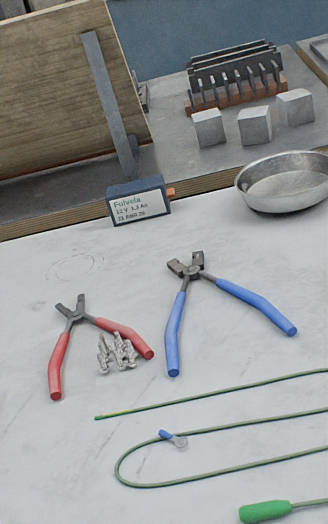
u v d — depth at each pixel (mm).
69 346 733
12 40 956
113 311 773
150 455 560
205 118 1117
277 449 531
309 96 1091
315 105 1178
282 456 519
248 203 886
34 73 1018
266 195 910
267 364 623
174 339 675
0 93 1044
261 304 689
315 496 483
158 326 723
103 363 667
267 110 1079
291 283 730
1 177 1231
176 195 1052
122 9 2624
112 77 1050
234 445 546
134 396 632
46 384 684
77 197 1085
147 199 948
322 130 1068
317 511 472
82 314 765
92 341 730
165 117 1341
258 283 747
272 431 549
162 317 737
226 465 530
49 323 786
